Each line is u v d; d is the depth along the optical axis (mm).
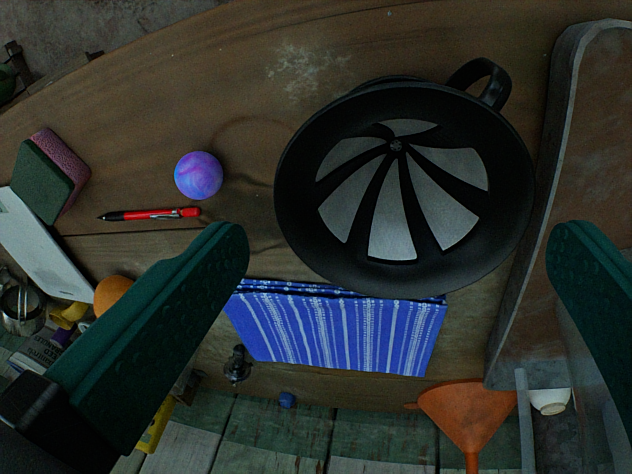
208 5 828
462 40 144
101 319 63
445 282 155
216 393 628
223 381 569
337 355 370
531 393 327
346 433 512
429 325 291
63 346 543
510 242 128
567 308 70
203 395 629
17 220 332
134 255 347
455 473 414
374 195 179
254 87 189
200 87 195
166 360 68
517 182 110
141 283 74
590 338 58
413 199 174
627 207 172
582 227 68
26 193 266
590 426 389
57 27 928
